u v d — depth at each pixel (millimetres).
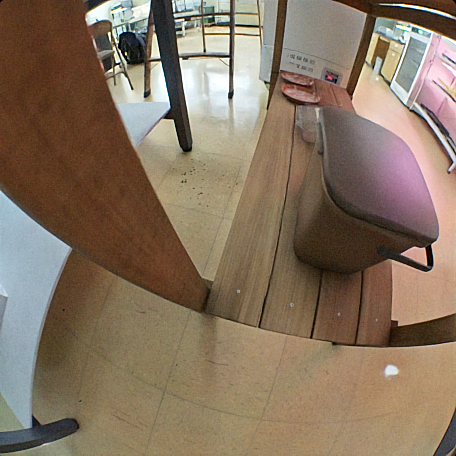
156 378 451
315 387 426
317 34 651
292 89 662
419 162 915
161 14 319
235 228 373
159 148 886
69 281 580
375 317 281
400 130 1101
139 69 1668
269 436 355
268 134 508
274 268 336
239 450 332
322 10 498
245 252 351
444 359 341
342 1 320
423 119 1421
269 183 423
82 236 51
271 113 566
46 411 290
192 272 197
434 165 931
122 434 332
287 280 326
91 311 535
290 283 323
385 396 357
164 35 390
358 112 1137
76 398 369
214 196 741
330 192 171
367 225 165
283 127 527
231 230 371
